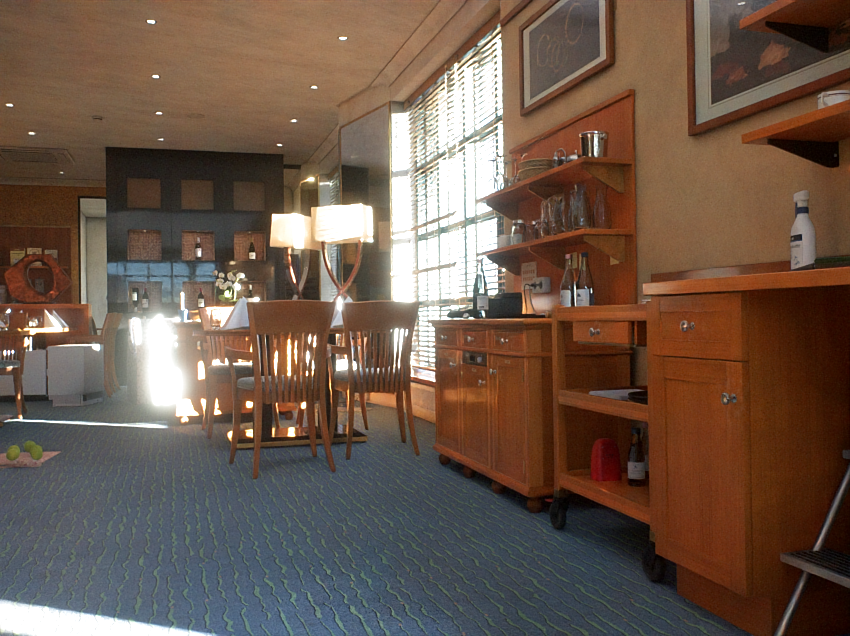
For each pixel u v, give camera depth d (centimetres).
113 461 481.3
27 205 1259.4
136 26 616.6
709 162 303.4
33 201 1261.9
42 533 319.4
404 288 748.5
